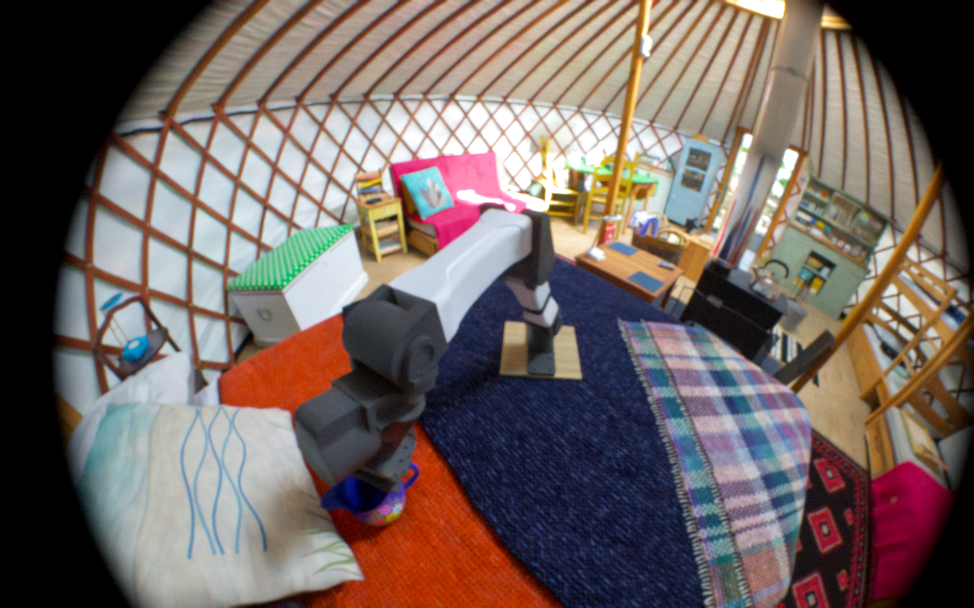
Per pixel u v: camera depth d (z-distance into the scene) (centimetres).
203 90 63.3
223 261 124.8
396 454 30.9
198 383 74.3
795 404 63.9
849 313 223.1
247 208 138.3
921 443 66.1
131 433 19.5
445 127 303.2
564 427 59.1
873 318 178.0
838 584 59.0
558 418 60.7
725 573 34.7
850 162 162.4
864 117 100.1
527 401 63.6
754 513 42.2
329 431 17.3
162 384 38.2
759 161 91.0
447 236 226.0
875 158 124.4
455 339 77.0
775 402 64.4
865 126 106.6
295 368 65.9
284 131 144.4
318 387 63.2
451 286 23.9
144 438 20.6
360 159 239.4
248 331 152.7
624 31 168.1
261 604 20.6
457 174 260.3
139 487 15.4
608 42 191.6
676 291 235.1
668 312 206.2
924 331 87.5
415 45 153.0
